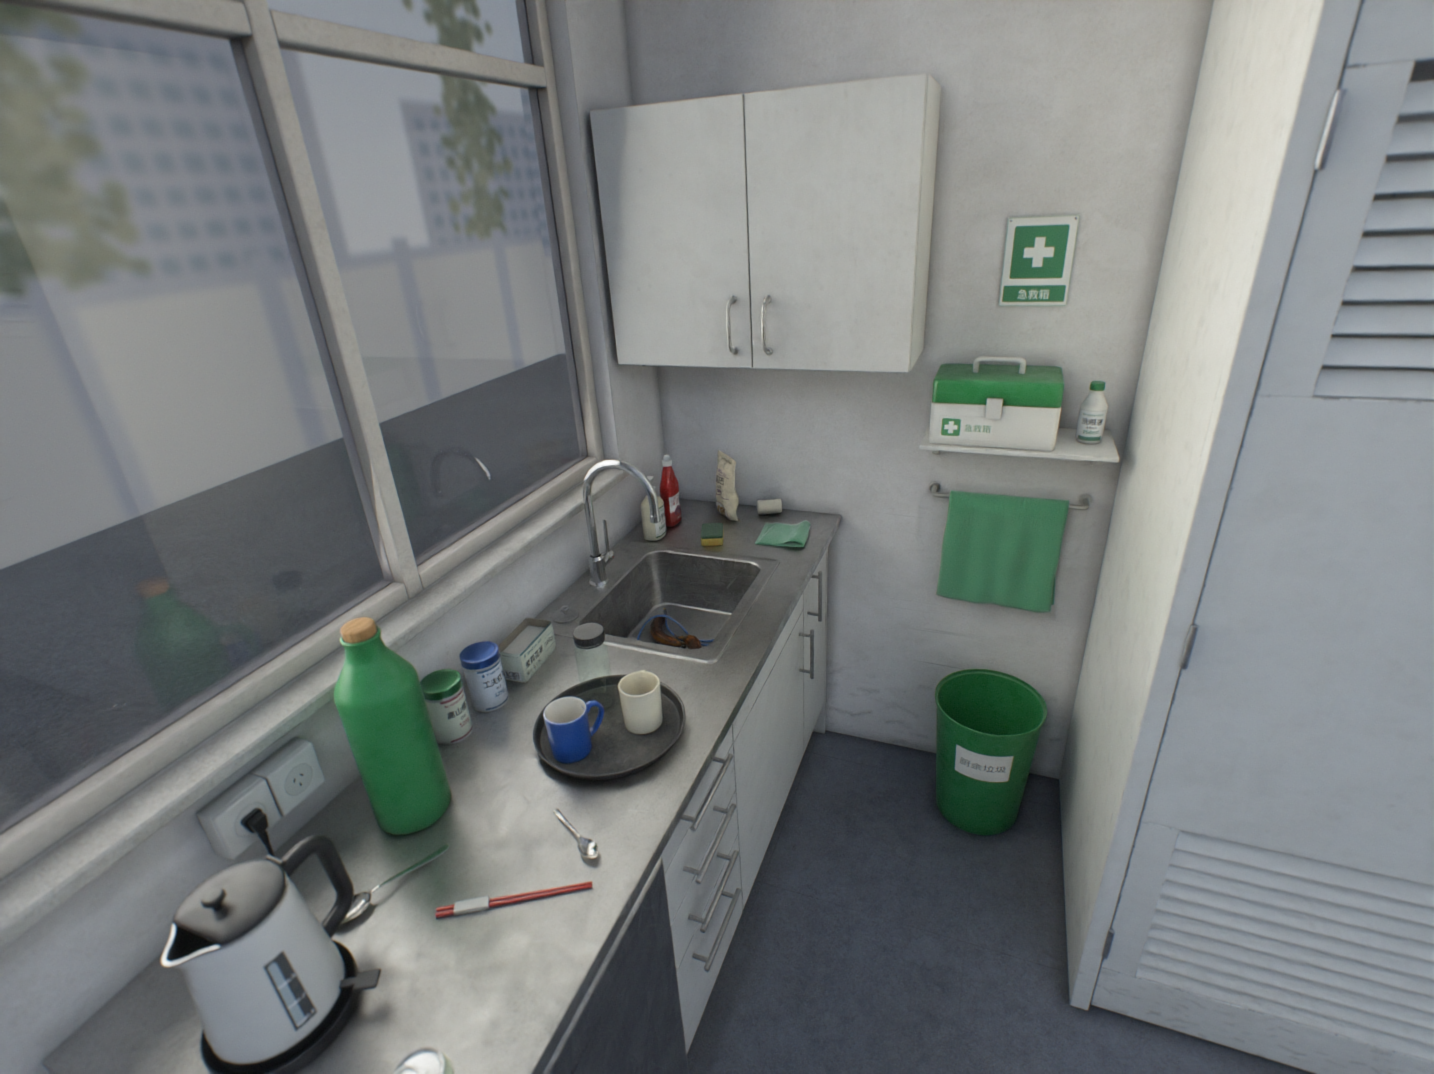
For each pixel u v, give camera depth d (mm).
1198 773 1377
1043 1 1582
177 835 1042
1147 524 1517
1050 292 1806
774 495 2339
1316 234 985
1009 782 2096
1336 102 916
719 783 1412
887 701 2517
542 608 1849
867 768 2486
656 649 1654
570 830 1198
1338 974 1464
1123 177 1660
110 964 977
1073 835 1979
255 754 1110
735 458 2334
